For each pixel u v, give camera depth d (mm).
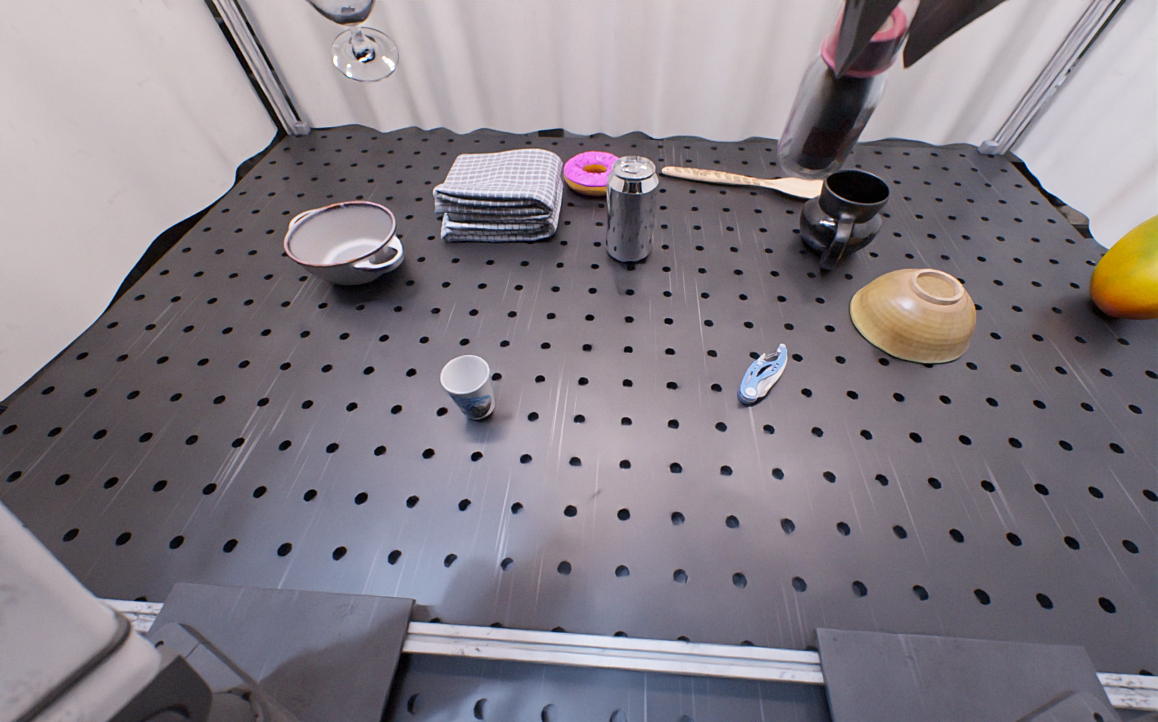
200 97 702
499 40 727
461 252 633
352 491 418
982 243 643
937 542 389
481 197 595
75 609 168
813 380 495
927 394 483
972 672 310
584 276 601
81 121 552
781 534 393
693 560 380
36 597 156
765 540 390
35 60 504
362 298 576
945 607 358
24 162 499
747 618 354
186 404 478
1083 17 647
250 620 331
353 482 424
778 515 404
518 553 384
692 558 381
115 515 405
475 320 552
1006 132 769
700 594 364
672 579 371
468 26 727
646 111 819
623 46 724
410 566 378
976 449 443
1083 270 606
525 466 433
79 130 553
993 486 421
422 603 361
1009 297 575
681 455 440
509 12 698
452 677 331
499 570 376
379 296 579
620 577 383
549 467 433
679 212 691
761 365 492
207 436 454
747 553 384
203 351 523
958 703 300
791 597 363
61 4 510
